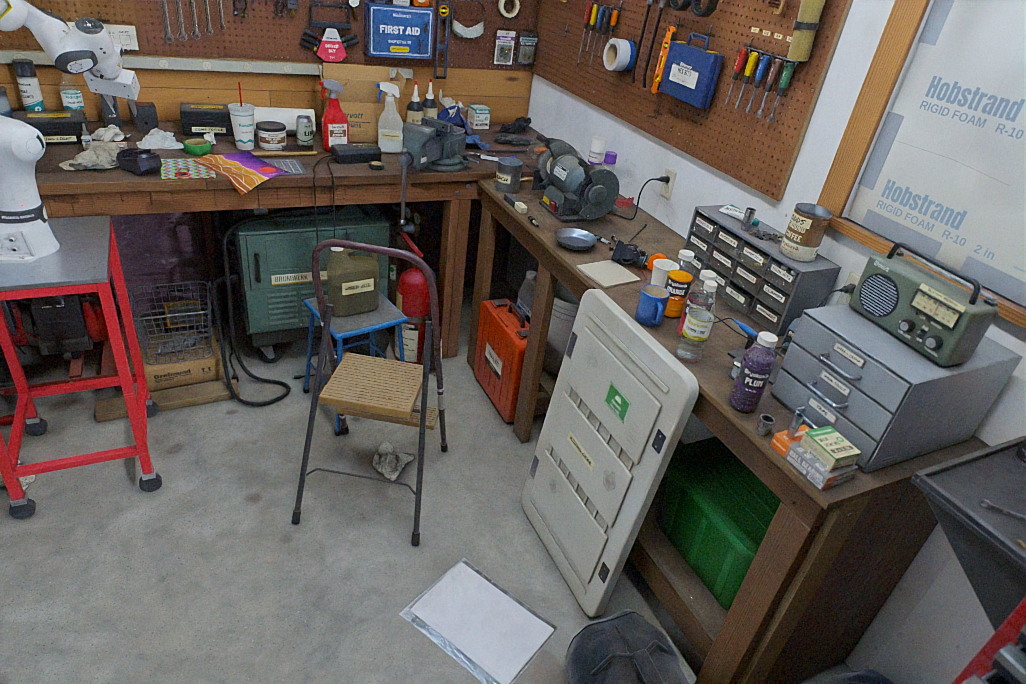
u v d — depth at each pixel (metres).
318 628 1.968
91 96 2.636
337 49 2.881
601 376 1.965
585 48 2.896
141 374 2.518
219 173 2.372
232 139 2.706
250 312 2.796
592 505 2.054
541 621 2.078
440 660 1.932
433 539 2.301
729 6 2.132
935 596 1.792
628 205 2.704
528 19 3.224
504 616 2.077
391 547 2.250
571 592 2.189
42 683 1.740
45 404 2.620
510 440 2.792
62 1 2.442
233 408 2.741
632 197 2.715
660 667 1.722
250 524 2.256
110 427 2.559
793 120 1.969
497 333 2.813
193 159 2.455
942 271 1.423
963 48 1.556
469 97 3.305
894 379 1.351
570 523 2.153
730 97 2.180
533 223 2.415
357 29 2.919
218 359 2.833
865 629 1.990
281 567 2.129
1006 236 1.527
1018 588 1.178
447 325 3.139
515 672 1.925
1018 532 1.217
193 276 3.197
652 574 2.088
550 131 3.314
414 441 2.711
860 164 1.807
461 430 2.806
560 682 1.922
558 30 3.075
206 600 1.998
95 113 2.672
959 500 1.272
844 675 1.845
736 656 1.716
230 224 2.837
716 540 1.912
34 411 2.416
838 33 1.812
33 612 1.899
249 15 2.717
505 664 1.941
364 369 2.244
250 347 3.116
